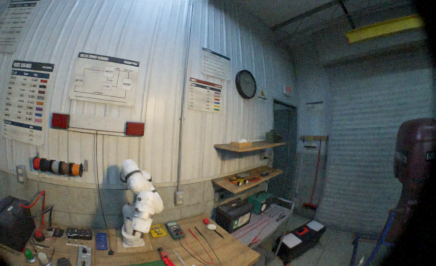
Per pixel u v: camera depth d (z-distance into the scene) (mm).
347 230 746
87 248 359
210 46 1187
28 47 443
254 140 1272
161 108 921
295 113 2138
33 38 459
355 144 1148
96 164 673
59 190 509
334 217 1065
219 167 1126
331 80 1618
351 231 677
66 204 512
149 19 911
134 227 348
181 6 1069
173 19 1018
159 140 894
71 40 625
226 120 1193
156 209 435
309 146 1847
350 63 1289
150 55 899
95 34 711
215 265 437
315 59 1897
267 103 1559
